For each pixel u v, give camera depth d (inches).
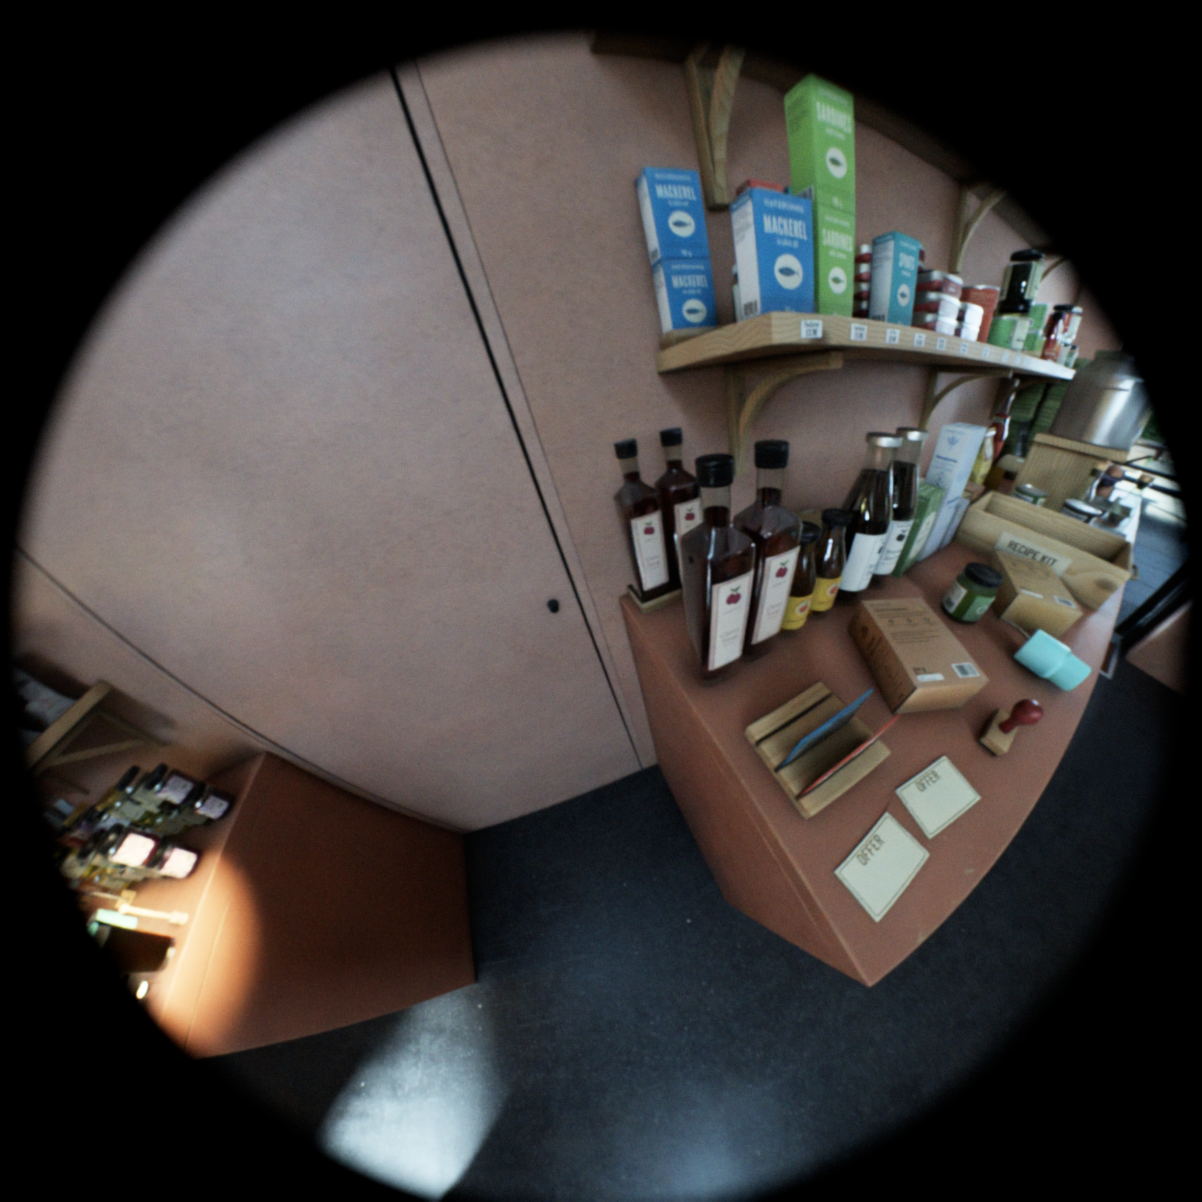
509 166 5.53
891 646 10.18
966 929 15.48
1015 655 8.53
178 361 5.02
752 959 22.88
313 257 5.43
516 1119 13.09
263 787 17.01
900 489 11.33
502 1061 18.13
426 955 22.64
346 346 8.09
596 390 12.97
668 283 9.23
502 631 20.50
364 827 25.84
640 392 13.59
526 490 15.24
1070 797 16.98
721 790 13.70
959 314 7.56
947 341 7.32
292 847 16.92
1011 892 15.18
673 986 22.83
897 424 19.48
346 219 5.05
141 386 4.60
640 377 13.07
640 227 8.21
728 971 22.64
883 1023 13.13
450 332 9.37
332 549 13.05
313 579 13.46
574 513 16.95
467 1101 14.38
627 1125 12.18
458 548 15.89
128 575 7.78
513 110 4.03
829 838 7.76
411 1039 19.60
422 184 5.16
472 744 27.57
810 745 9.41
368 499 12.44
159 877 8.95
